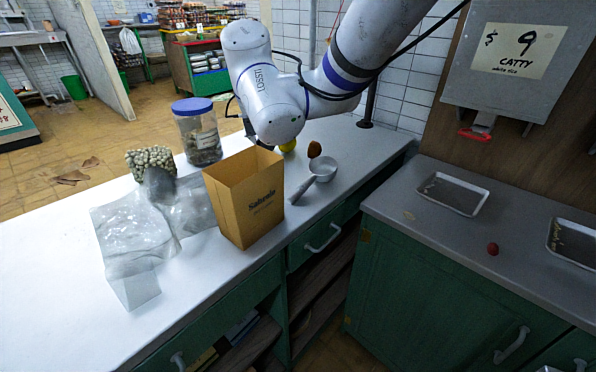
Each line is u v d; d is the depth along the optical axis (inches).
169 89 164.62
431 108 32.32
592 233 23.70
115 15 155.55
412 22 13.70
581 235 23.82
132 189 27.11
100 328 15.91
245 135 29.88
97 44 105.58
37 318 16.41
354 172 29.51
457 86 22.69
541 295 19.20
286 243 22.27
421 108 34.75
